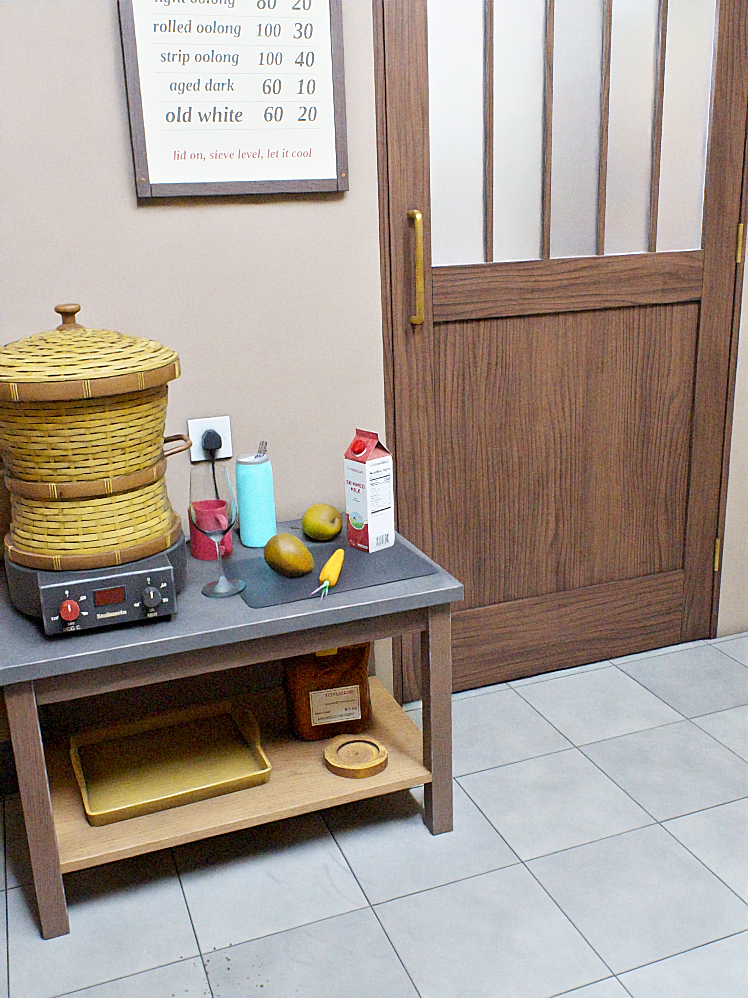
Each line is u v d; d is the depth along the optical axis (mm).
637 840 1871
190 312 1957
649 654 2611
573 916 1682
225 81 1848
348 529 1952
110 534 1606
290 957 1613
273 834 1926
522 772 2103
